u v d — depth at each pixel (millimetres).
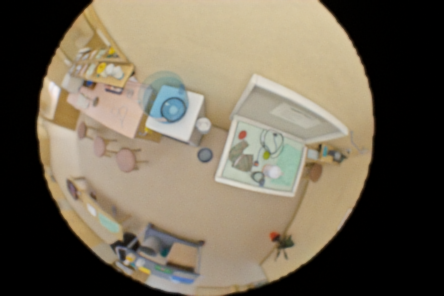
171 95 887
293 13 176
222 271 1294
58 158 1712
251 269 1258
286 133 1044
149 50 561
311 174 1299
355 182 491
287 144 967
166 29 399
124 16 312
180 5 275
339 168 979
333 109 442
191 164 1747
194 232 1540
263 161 950
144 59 657
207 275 1260
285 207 1577
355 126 385
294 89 496
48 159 1538
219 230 1544
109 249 1135
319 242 479
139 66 756
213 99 959
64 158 1726
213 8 270
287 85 496
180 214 1605
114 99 1089
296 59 337
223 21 314
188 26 369
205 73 657
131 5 255
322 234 576
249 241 1475
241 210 1606
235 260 1375
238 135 956
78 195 1185
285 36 274
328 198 955
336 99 369
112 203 1603
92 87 1085
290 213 1545
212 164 1745
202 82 763
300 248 783
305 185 1631
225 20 307
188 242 1355
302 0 105
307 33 212
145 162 1662
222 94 833
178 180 1706
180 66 655
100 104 1085
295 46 288
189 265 874
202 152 1771
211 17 309
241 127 1002
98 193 1625
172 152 1780
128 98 1085
